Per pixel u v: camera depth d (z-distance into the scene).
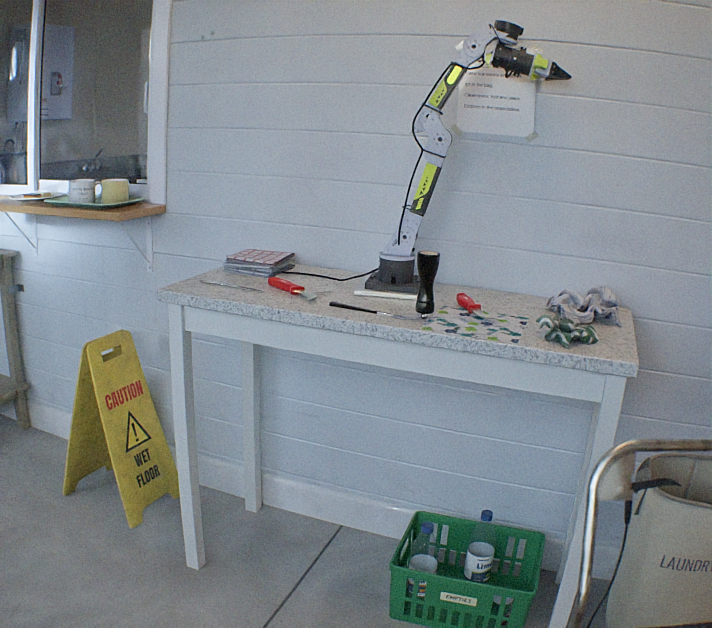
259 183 1.990
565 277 1.731
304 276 1.833
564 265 1.724
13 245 2.463
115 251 2.260
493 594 1.585
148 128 2.093
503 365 1.389
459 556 1.912
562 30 1.572
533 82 1.632
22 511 2.034
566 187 1.673
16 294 2.521
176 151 2.070
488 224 1.773
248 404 2.100
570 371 1.339
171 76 2.013
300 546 2.034
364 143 1.842
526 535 1.827
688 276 1.607
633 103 1.557
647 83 1.529
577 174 1.654
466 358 1.415
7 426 2.630
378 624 1.689
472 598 1.608
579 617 0.916
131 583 1.765
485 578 1.782
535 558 1.831
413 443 2.015
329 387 2.072
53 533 1.944
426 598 1.655
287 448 2.189
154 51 1.993
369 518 2.121
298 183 1.944
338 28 1.784
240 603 1.738
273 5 1.834
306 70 1.849
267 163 1.965
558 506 1.892
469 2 1.639
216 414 2.264
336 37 1.793
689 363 1.656
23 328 2.551
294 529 2.126
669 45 1.480
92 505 2.140
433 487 2.027
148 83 2.067
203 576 1.841
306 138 1.900
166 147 2.081
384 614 1.732
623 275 1.672
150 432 2.177
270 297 1.603
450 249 1.828
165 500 2.229
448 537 1.909
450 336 1.380
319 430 2.125
